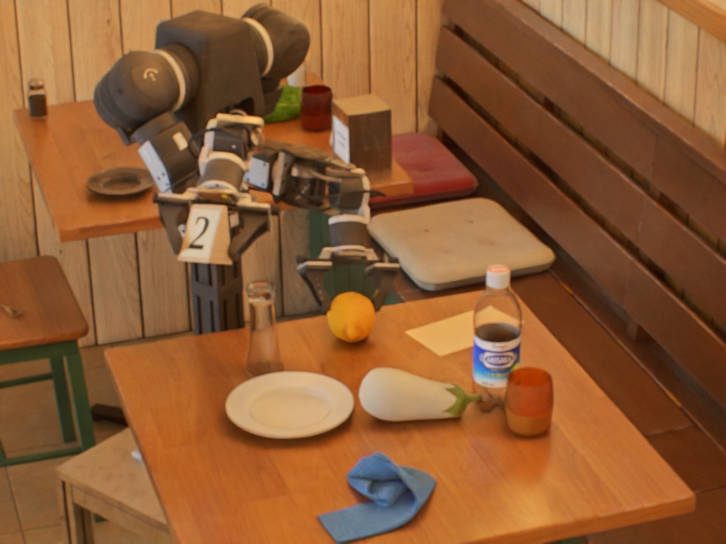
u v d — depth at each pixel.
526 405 2.490
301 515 2.345
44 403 4.141
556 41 3.635
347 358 2.748
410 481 2.360
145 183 3.368
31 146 3.612
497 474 2.430
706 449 3.053
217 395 2.647
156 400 2.635
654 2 3.280
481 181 4.185
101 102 2.583
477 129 4.093
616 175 3.428
